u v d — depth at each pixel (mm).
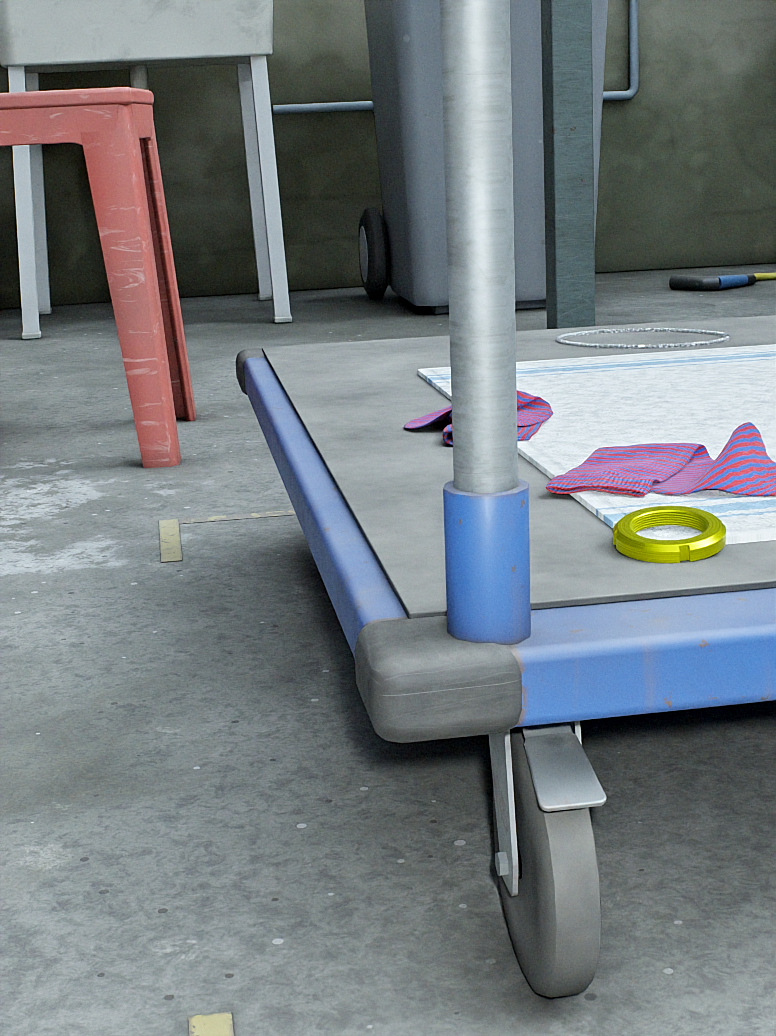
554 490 860
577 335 1456
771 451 933
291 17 3521
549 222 1882
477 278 602
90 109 1784
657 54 3670
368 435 1049
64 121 1786
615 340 1419
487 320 606
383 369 1314
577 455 944
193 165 3569
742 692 654
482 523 625
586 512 828
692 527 767
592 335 1455
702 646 646
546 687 639
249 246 3634
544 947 682
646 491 836
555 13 1797
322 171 3617
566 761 677
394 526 817
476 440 620
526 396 1076
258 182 3447
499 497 623
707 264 3816
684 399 1106
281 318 3117
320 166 3614
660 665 645
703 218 3786
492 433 619
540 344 1414
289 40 3533
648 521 771
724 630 649
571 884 662
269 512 1631
